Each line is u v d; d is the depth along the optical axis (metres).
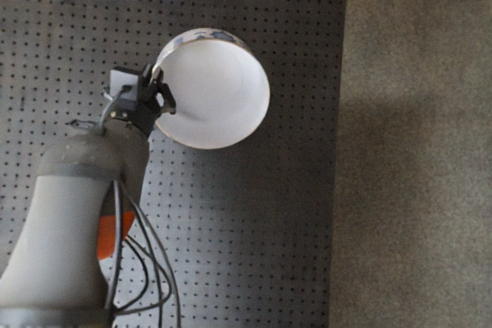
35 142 0.989
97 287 0.482
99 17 1.001
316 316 0.985
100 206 0.506
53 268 0.464
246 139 0.996
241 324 0.982
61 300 0.453
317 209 0.993
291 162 0.996
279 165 0.995
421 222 1.843
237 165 0.994
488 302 1.836
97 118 0.993
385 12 1.871
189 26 1.003
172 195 0.989
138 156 0.627
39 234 0.477
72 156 0.527
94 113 0.993
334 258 1.833
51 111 0.992
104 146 0.552
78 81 0.995
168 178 0.991
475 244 1.843
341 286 1.830
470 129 1.859
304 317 0.984
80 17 1.000
